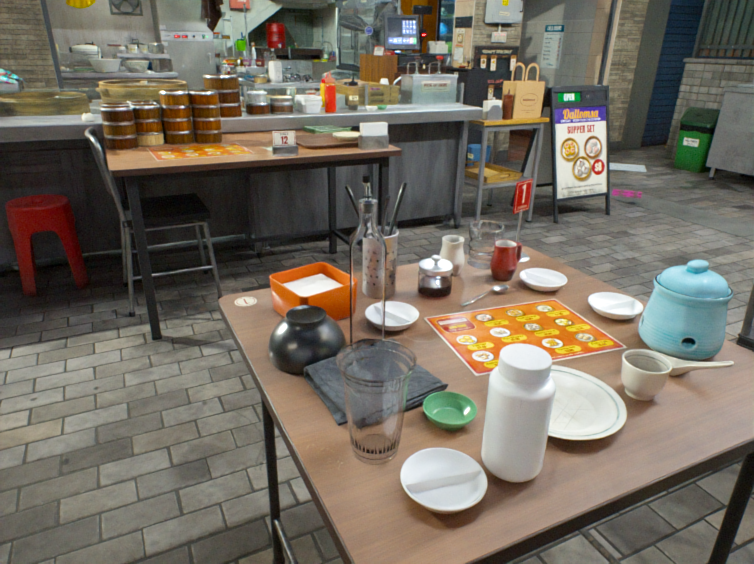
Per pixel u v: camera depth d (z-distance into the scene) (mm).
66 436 1867
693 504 1638
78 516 1558
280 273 1070
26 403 2030
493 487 659
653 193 5075
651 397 825
